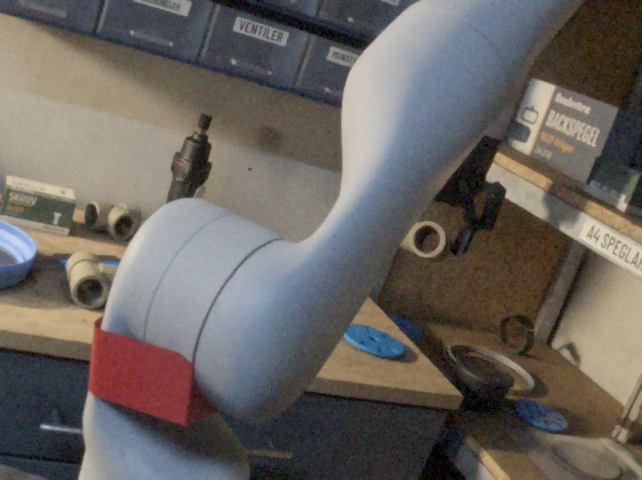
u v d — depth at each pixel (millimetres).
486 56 504
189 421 402
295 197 1458
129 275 406
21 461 930
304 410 1036
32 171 1288
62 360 903
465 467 1139
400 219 454
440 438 1202
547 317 1666
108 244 1212
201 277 394
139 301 403
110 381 416
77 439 944
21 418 911
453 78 486
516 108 1481
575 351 1633
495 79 509
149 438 431
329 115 1423
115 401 416
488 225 1047
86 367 915
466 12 513
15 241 1051
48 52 1231
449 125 479
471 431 1160
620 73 1531
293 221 1473
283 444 1045
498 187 1033
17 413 907
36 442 928
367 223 428
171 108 1327
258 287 387
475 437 1145
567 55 1477
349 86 508
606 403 1454
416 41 495
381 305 1536
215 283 391
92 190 1332
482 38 506
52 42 1228
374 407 1072
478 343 1542
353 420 1068
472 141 505
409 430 1106
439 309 1584
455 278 1571
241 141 1387
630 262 942
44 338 880
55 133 1279
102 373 417
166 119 1331
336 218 420
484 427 1187
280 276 391
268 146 1407
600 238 993
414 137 460
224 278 392
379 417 1081
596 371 1571
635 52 1526
